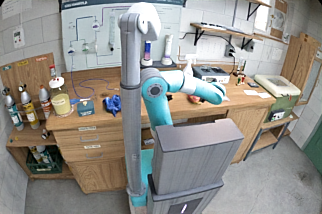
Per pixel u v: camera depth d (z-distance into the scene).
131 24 0.304
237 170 1.672
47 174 1.311
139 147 0.520
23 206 0.995
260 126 1.391
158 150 0.412
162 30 1.079
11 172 0.990
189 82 0.556
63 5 0.770
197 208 0.646
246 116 1.232
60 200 1.207
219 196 1.419
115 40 1.032
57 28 0.929
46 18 0.849
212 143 0.395
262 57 1.587
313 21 1.328
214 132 0.426
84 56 1.028
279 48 1.573
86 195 1.316
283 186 1.444
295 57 1.517
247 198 1.379
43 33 0.905
